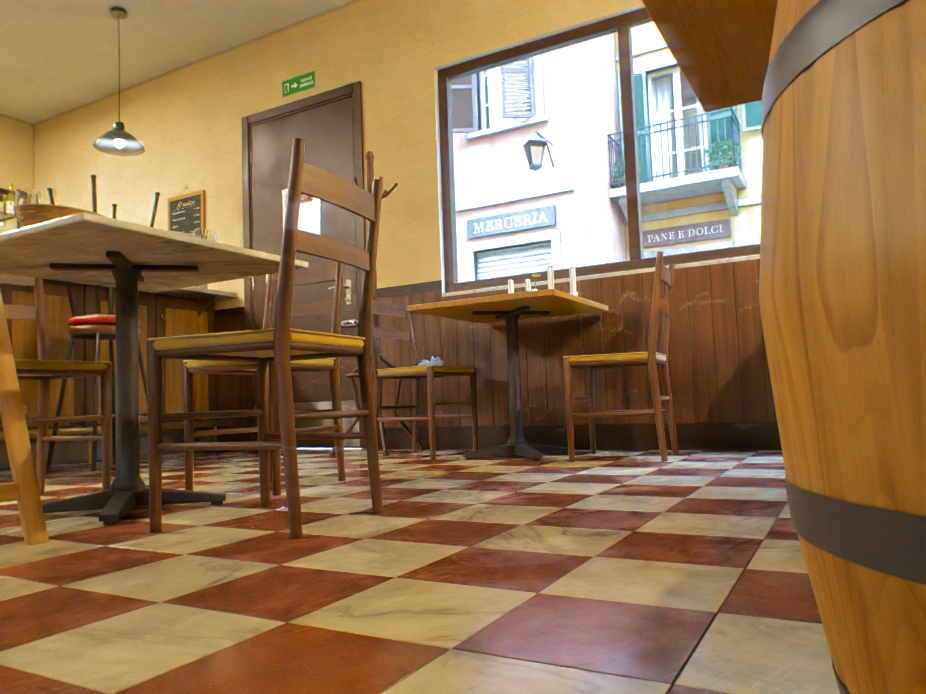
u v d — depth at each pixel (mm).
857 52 439
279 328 1566
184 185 5353
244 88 5081
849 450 452
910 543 410
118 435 2040
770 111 567
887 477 422
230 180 5112
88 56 5197
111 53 5166
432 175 4264
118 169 5753
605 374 3690
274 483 2284
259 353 1882
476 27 4156
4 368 1576
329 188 1679
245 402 4947
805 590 997
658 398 2960
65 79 5541
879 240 413
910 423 403
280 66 4916
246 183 5009
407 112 4373
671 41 871
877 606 447
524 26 4002
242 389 4967
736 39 872
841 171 446
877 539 434
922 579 405
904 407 406
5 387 1572
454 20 4233
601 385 3696
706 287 3457
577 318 3775
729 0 784
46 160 6259
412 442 3948
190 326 4925
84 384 4242
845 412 451
